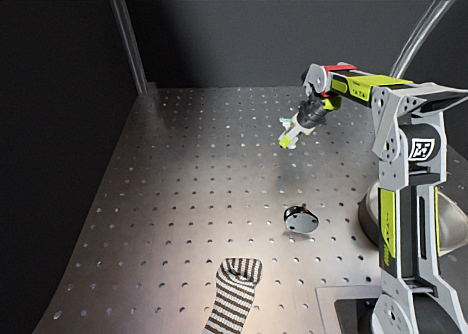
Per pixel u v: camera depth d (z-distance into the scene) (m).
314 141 0.885
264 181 0.766
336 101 0.577
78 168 0.655
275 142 0.885
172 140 0.898
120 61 0.928
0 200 0.437
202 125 0.954
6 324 0.470
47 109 0.544
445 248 0.539
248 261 0.586
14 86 0.472
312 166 0.805
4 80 0.458
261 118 0.979
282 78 1.110
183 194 0.737
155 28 0.949
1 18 0.478
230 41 0.991
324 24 0.949
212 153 0.851
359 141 0.882
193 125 0.955
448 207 0.624
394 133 0.344
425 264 0.389
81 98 0.673
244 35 0.976
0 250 0.441
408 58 1.018
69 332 0.511
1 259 0.444
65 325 0.519
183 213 0.693
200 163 0.821
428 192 0.367
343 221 0.671
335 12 0.920
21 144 0.476
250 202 0.715
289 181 0.765
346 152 0.846
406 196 0.396
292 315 0.523
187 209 0.702
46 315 0.533
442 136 0.340
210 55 1.030
